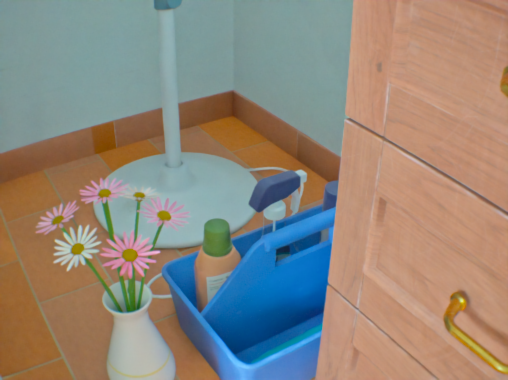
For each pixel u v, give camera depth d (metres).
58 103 1.348
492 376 0.452
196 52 1.505
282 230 0.831
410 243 0.517
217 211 1.203
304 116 1.375
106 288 0.660
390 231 0.537
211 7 1.463
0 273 1.056
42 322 0.950
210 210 1.201
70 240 0.604
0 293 1.007
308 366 0.828
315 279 0.926
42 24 1.226
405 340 0.549
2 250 1.119
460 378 0.489
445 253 0.480
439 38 0.415
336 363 0.679
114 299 0.678
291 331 0.949
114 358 0.729
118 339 0.715
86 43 1.316
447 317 0.447
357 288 0.597
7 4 1.149
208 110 1.609
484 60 0.384
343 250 0.599
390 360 0.580
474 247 0.438
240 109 1.618
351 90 0.513
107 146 1.480
